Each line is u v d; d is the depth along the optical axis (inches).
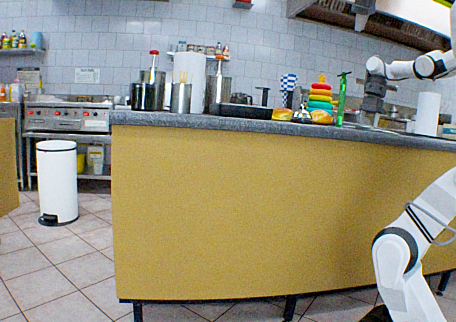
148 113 33.31
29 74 116.54
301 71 137.75
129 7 118.50
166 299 39.65
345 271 44.02
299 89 127.21
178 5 121.94
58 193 77.15
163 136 34.91
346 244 42.84
